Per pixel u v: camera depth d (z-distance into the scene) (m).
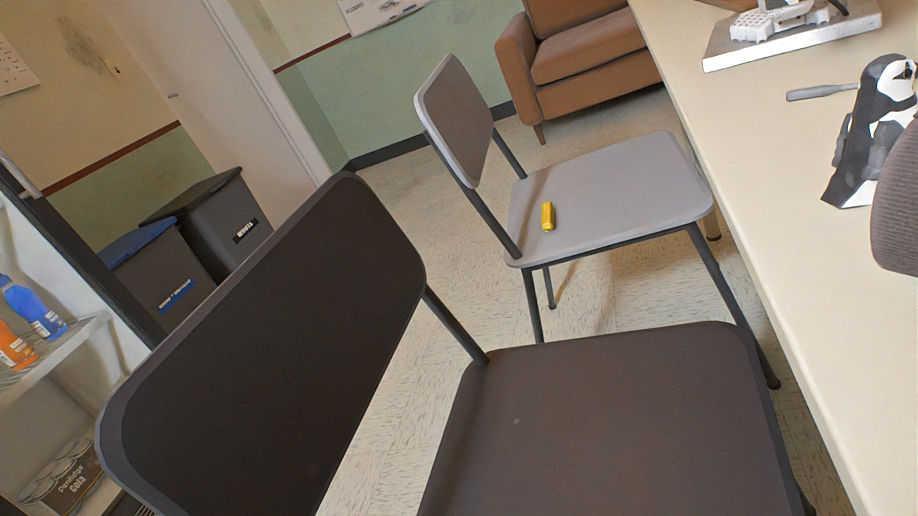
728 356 0.610
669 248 1.572
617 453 0.564
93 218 2.093
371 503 1.228
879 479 0.186
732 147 0.426
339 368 0.527
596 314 1.458
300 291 0.519
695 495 0.493
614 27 2.418
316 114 3.703
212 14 3.191
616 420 0.600
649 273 1.512
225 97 3.144
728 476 0.495
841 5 0.507
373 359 0.573
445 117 0.936
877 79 0.274
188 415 0.389
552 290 1.524
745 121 0.455
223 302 0.445
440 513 0.594
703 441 0.535
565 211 1.078
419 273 0.703
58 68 2.110
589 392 0.651
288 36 3.523
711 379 0.593
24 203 1.329
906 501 0.177
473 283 1.876
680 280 1.432
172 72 2.826
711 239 1.513
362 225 0.637
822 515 0.829
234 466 0.405
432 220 2.536
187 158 2.585
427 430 1.352
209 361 0.417
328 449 0.483
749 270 0.324
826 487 0.860
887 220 0.220
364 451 1.384
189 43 2.987
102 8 2.357
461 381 0.771
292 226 0.541
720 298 1.313
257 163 3.258
